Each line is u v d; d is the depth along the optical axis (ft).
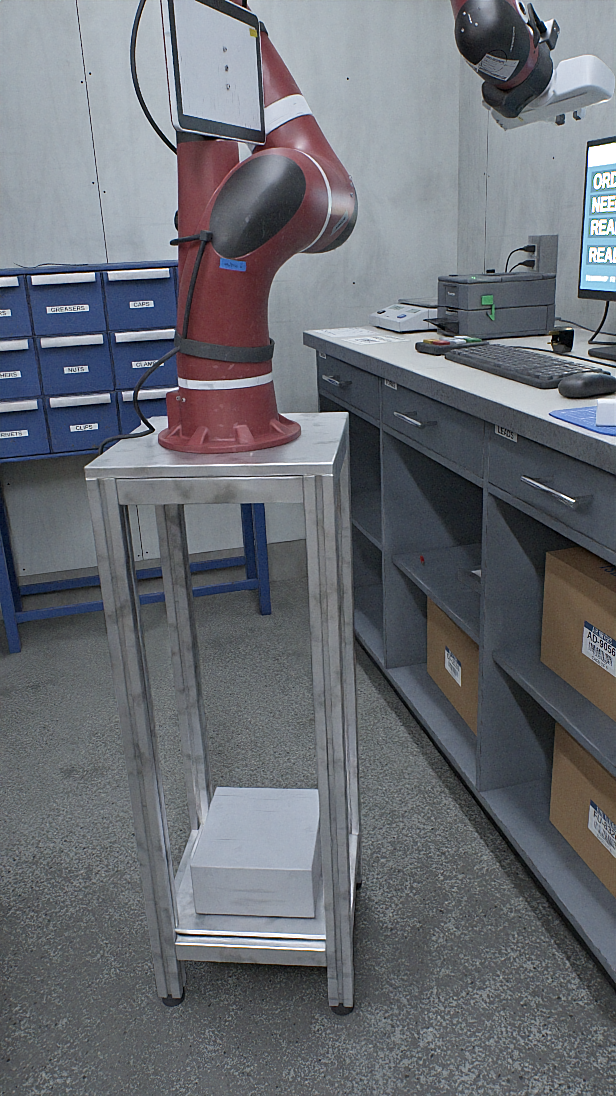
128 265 8.096
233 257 3.584
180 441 3.953
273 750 7.118
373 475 8.917
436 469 7.024
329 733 4.087
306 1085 4.305
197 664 5.177
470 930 5.207
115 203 8.760
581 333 7.210
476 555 7.076
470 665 6.419
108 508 3.771
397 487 6.984
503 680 5.580
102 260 8.901
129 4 8.232
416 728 7.338
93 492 3.751
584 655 4.836
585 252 6.233
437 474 7.041
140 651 4.096
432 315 7.724
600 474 3.935
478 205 9.208
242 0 3.820
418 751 7.013
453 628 6.679
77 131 8.462
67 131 8.439
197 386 3.882
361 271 9.644
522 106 4.492
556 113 4.710
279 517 10.342
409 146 9.342
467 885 5.563
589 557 4.959
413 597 7.359
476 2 4.070
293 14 8.630
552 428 4.088
